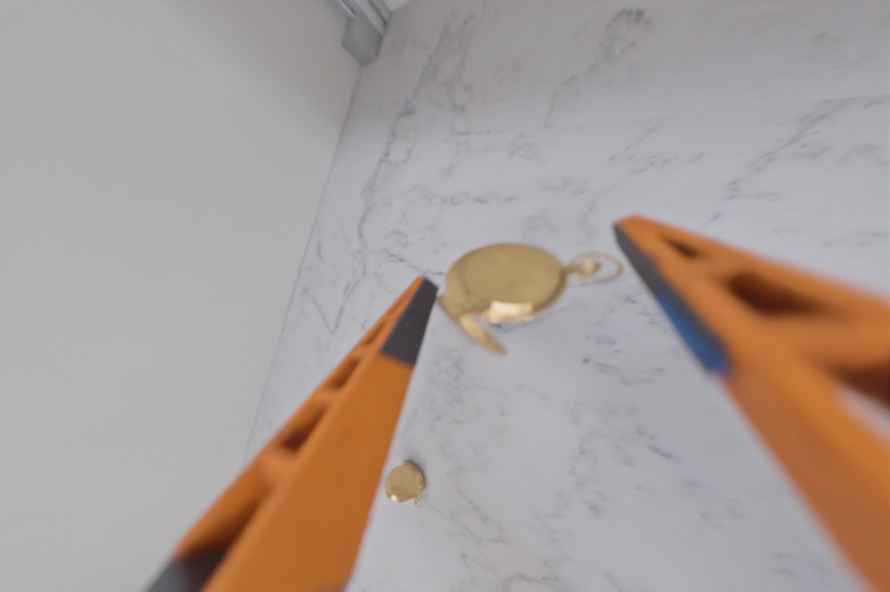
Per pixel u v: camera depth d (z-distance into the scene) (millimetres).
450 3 250
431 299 80
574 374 160
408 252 258
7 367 224
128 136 218
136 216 243
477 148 216
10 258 201
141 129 222
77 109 194
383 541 250
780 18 121
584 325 159
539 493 168
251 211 316
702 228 130
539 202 181
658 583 131
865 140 103
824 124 110
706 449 124
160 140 233
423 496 225
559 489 161
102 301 251
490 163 208
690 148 135
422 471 227
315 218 388
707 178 130
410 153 270
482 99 219
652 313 140
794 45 117
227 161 277
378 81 314
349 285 321
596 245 158
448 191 232
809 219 110
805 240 110
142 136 224
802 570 105
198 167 261
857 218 103
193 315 318
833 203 107
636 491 138
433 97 255
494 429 190
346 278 326
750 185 121
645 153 146
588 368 156
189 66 227
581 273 57
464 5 239
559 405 164
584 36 173
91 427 289
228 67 246
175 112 233
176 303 299
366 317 292
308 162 343
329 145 354
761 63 123
